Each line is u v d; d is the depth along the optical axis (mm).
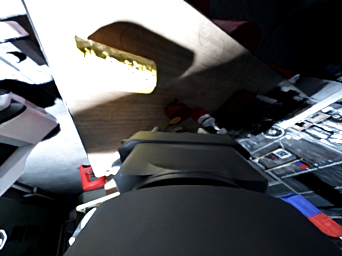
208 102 474
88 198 2621
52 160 1348
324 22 1234
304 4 964
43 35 159
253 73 430
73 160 1517
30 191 1628
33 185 1638
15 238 1286
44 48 169
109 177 1958
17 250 1286
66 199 2443
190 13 203
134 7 171
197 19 215
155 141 89
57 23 155
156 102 354
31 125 354
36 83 571
